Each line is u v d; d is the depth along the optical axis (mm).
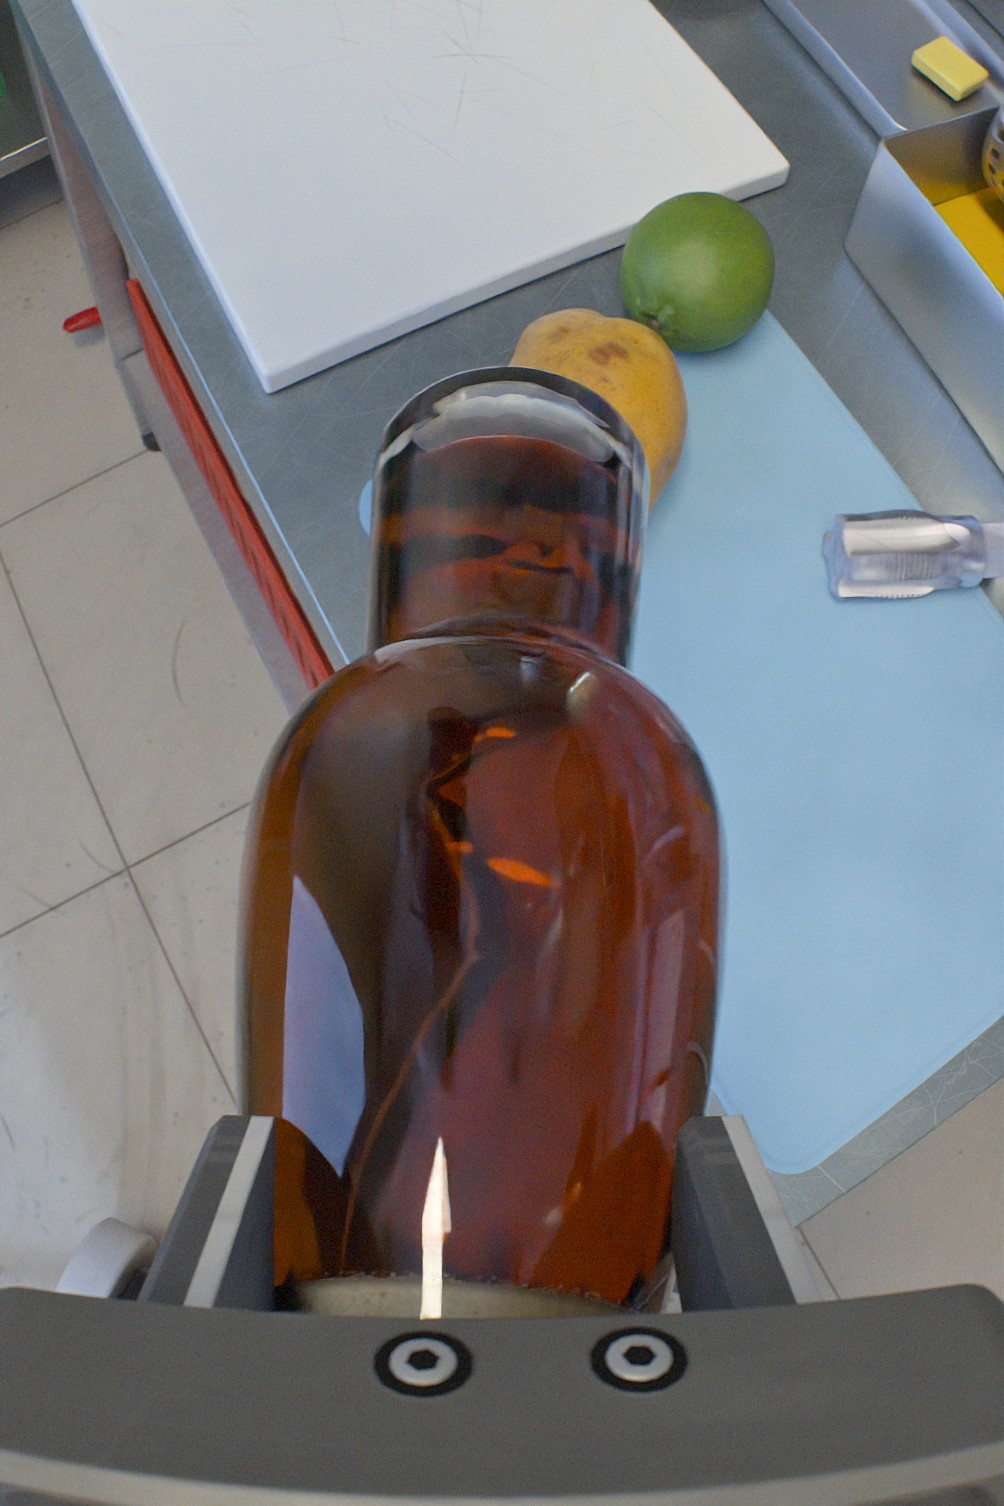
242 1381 95
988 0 646
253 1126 163
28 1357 94
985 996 453
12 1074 1280
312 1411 92
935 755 487
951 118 525
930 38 644
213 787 1407
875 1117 436
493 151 571
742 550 515
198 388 557
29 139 1453
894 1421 89
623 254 522
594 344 462
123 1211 1236
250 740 1429
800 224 584
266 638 1257
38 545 1504
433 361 544
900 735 489
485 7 610
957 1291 104
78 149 625
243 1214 141
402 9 607
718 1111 438
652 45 605
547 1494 84
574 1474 86
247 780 1412
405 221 553
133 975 1327
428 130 574
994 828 477
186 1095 1285
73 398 1582
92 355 1607
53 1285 1200
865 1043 446
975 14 660
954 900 466
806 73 625
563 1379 96
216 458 1173
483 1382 96
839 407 543
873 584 500
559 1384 96
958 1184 1281
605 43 603
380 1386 95
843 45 635
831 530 520
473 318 553
